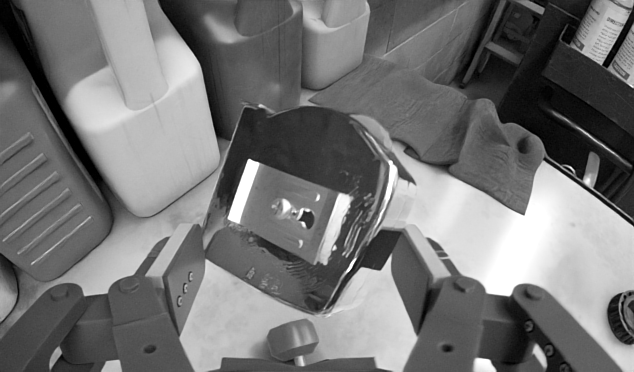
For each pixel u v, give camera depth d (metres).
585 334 0.065
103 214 0.301
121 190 0.290
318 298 0.105
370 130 0.116
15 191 0.207
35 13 0.193
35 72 0.359
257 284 0.117
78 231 0.275
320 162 0.112
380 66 0.489
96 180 0.354
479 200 0.362
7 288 0.251
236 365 0.065
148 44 0.221
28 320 0.066
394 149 0.399
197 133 0.311
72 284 0.081
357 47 0.452
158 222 0.329
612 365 0.055
